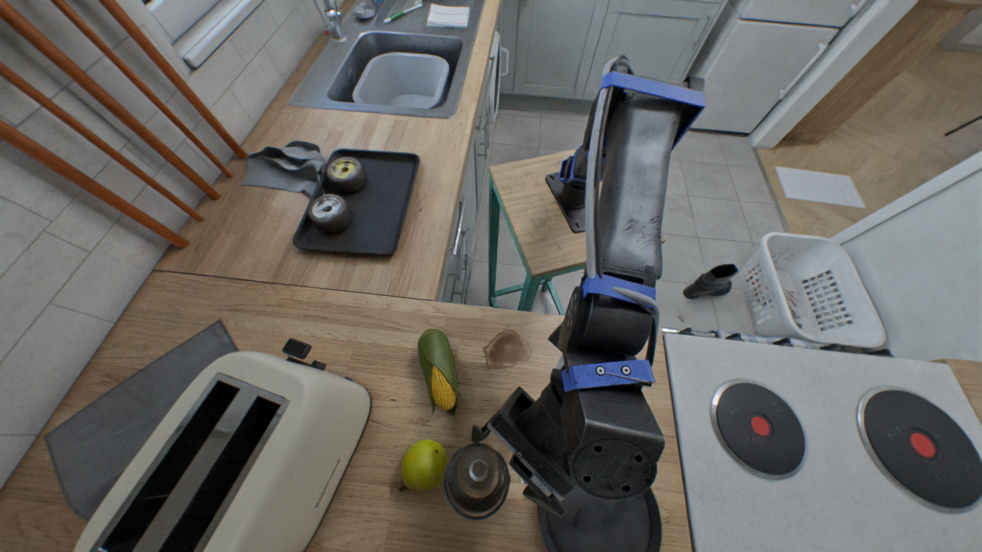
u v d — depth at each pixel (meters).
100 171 0.534
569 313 0.283
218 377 0.355
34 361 0.479
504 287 1.641
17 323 0.458
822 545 0.442
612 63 0.294
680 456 0.500
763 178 2.036
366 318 0.592
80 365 0.535
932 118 2.364
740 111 2.049
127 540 0.305
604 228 0.268
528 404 0.365
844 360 0.566
